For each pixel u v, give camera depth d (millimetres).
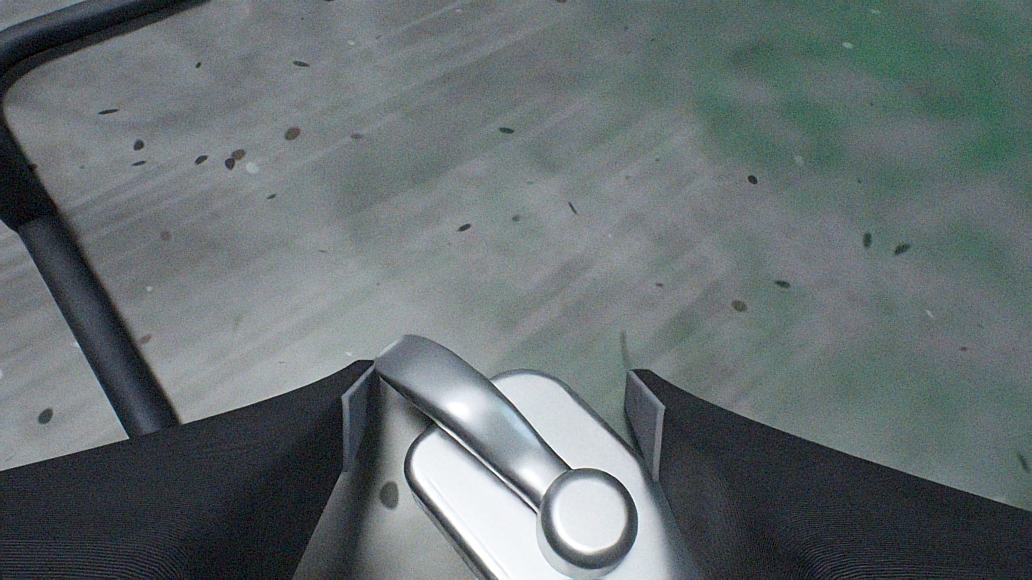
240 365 138
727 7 208
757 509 67
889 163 175
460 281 151
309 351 140
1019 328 150
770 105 185
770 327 148
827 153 176
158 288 147
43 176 162
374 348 141
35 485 64
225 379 136
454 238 157
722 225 162
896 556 55
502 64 190
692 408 101
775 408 137
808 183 171
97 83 179
